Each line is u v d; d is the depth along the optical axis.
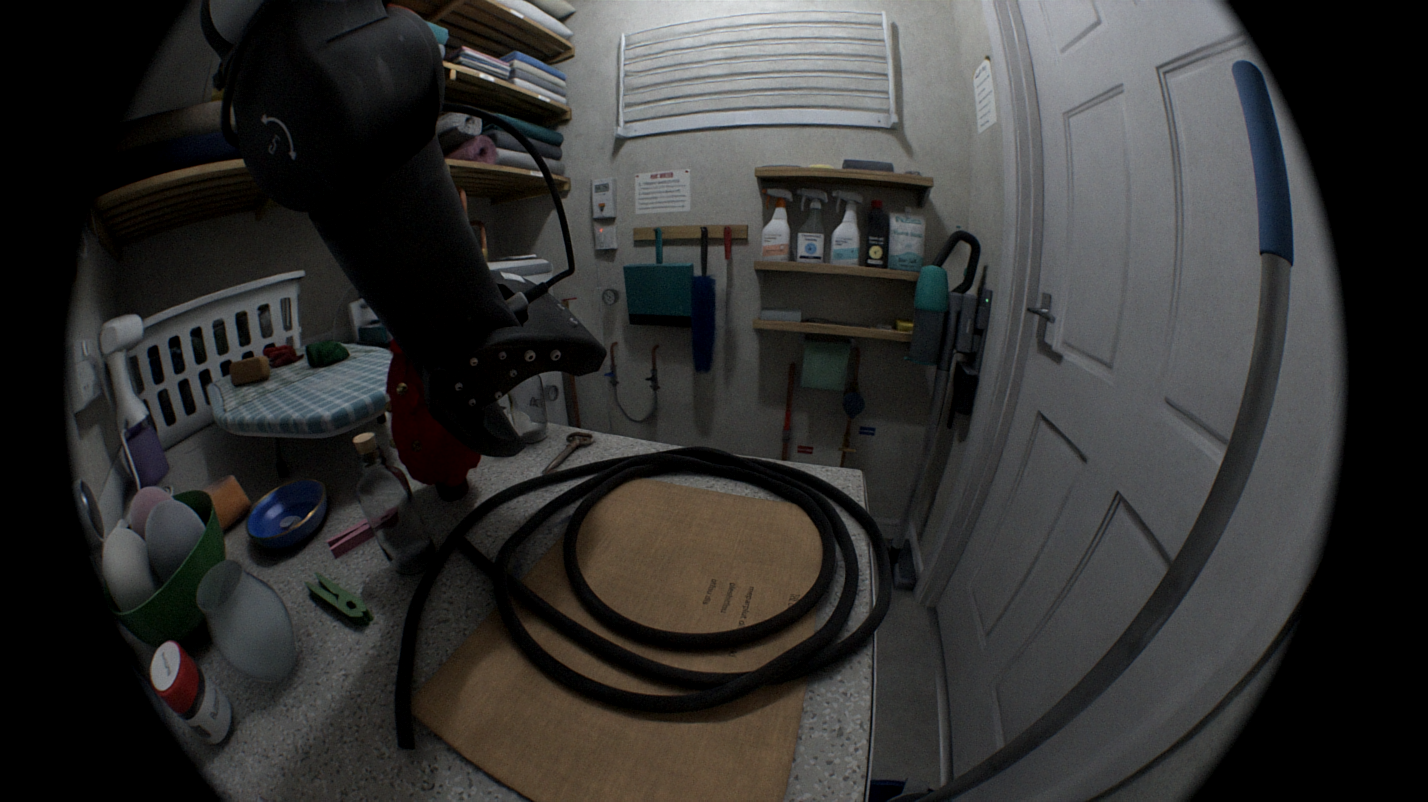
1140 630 0.088
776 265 1.124
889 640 0.948
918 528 1.274
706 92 1.095
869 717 0.126
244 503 0.177
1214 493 0.065
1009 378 0.781
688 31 1.023
